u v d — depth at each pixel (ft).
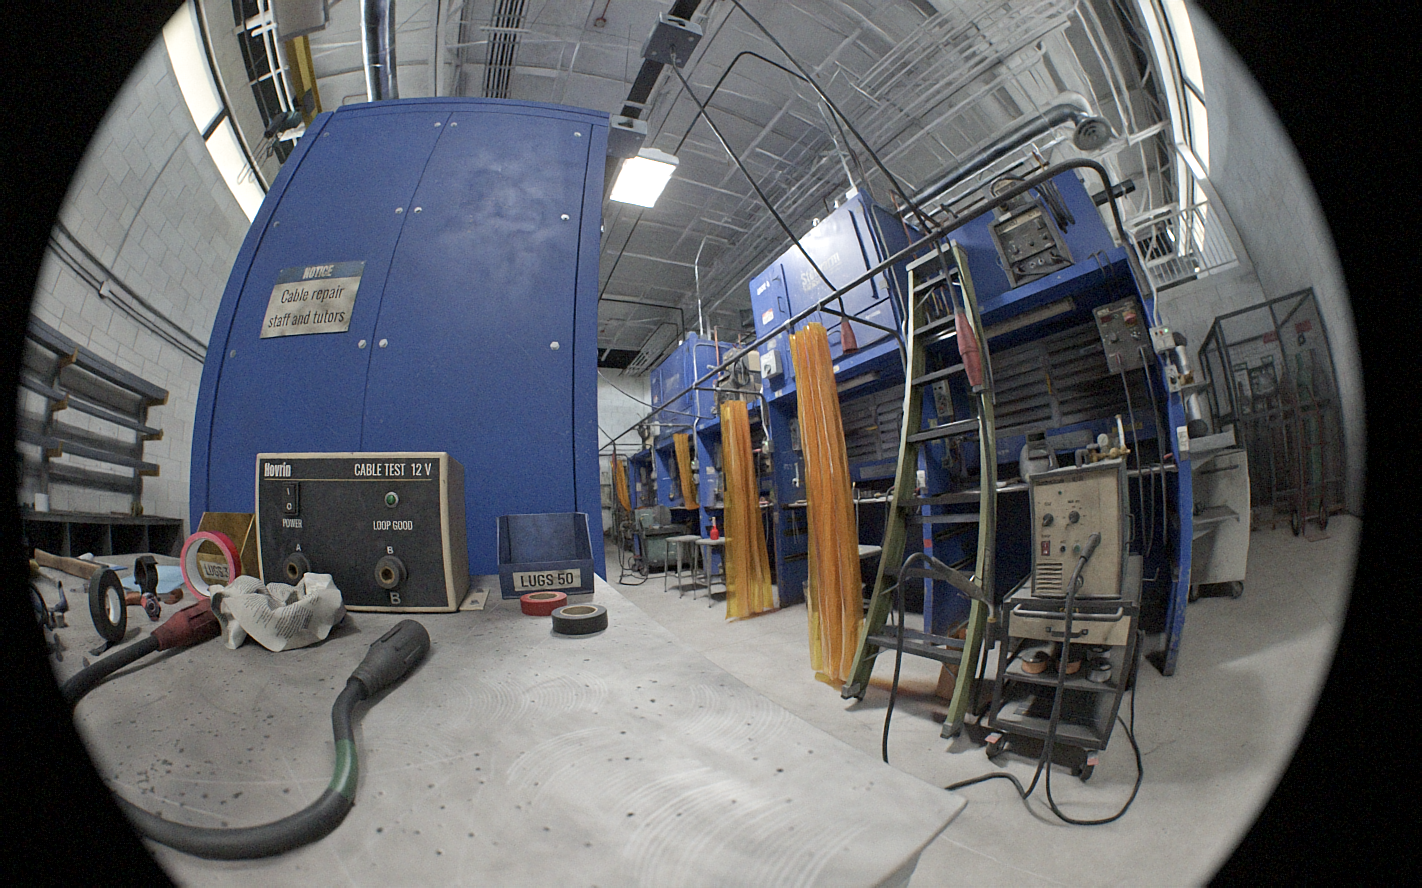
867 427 10.013
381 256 2.343
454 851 0.242
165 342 3.487
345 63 5.320
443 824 0.286
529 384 2.820
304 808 0.165
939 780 2.506
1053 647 2.795
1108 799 0.957
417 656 0.805
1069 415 4.954
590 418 3.000
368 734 0.438
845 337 5.450
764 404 10.987
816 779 0.428
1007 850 1.197
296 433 1.925
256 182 5.818
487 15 6.300
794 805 0.377
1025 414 5.835
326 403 2.072
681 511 19.680
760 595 11.925
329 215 2.085
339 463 1.212
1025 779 1.912
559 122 3.222
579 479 2.895
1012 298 4.546
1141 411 3.502
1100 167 1.715
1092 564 2.115
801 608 9.982
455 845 0.253
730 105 12.639
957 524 6.731
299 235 1.937
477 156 2.786
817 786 0.411
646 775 0.478
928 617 6.076
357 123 2.145
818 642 7.352
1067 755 1.866
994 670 4.312
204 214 3.618
